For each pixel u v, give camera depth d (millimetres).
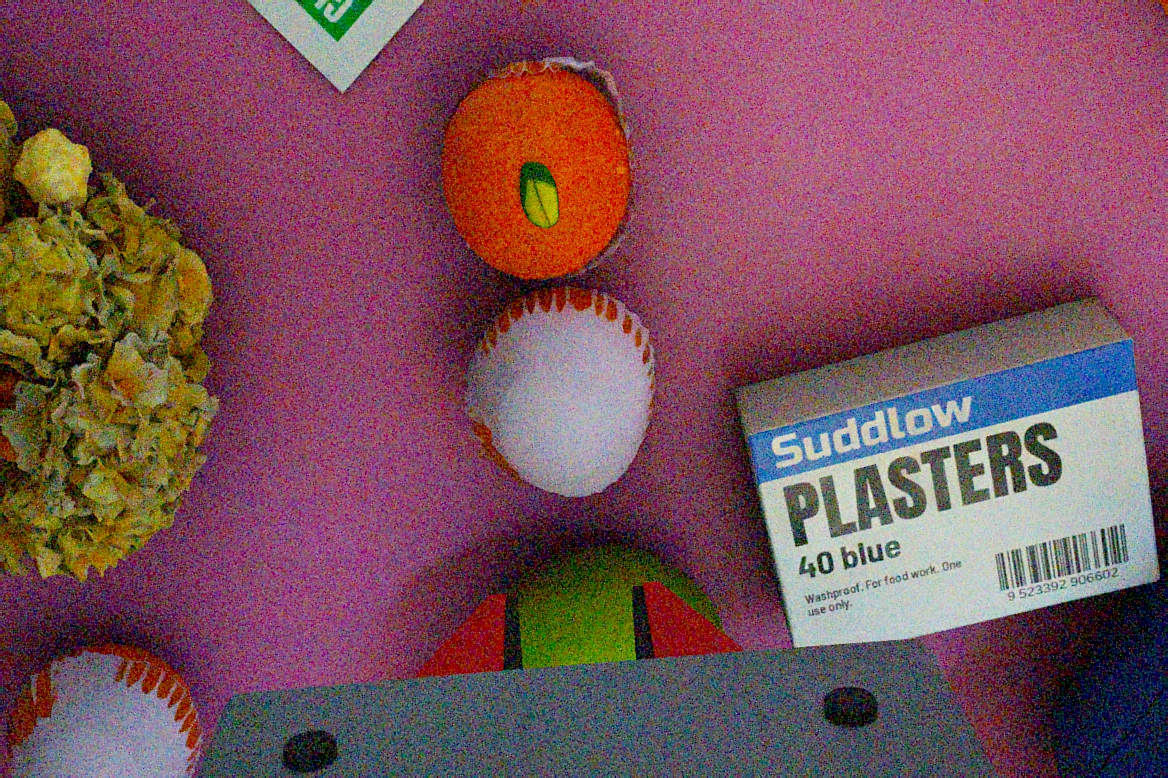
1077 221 412
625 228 386
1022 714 473
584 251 374
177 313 383
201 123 395
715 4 387
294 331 418
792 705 180
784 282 416
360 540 443
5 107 376
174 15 384
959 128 401
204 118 394
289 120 395
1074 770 438
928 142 402
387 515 440
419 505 439
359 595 450
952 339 418
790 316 420
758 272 415
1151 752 412
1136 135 403
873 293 418
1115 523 415
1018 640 463
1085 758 435
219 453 431
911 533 415
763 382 425
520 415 380
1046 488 411
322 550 444
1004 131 402
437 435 431
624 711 181
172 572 445
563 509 441
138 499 372
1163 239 415
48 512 386
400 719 184
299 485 436
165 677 432
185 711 432
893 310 420
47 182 364
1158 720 414
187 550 443
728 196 406
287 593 449
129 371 362
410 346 420
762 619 458
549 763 172
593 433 382
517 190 361
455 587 450
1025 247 414
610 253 387
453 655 248
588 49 390
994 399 400
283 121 395
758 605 456
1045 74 396
